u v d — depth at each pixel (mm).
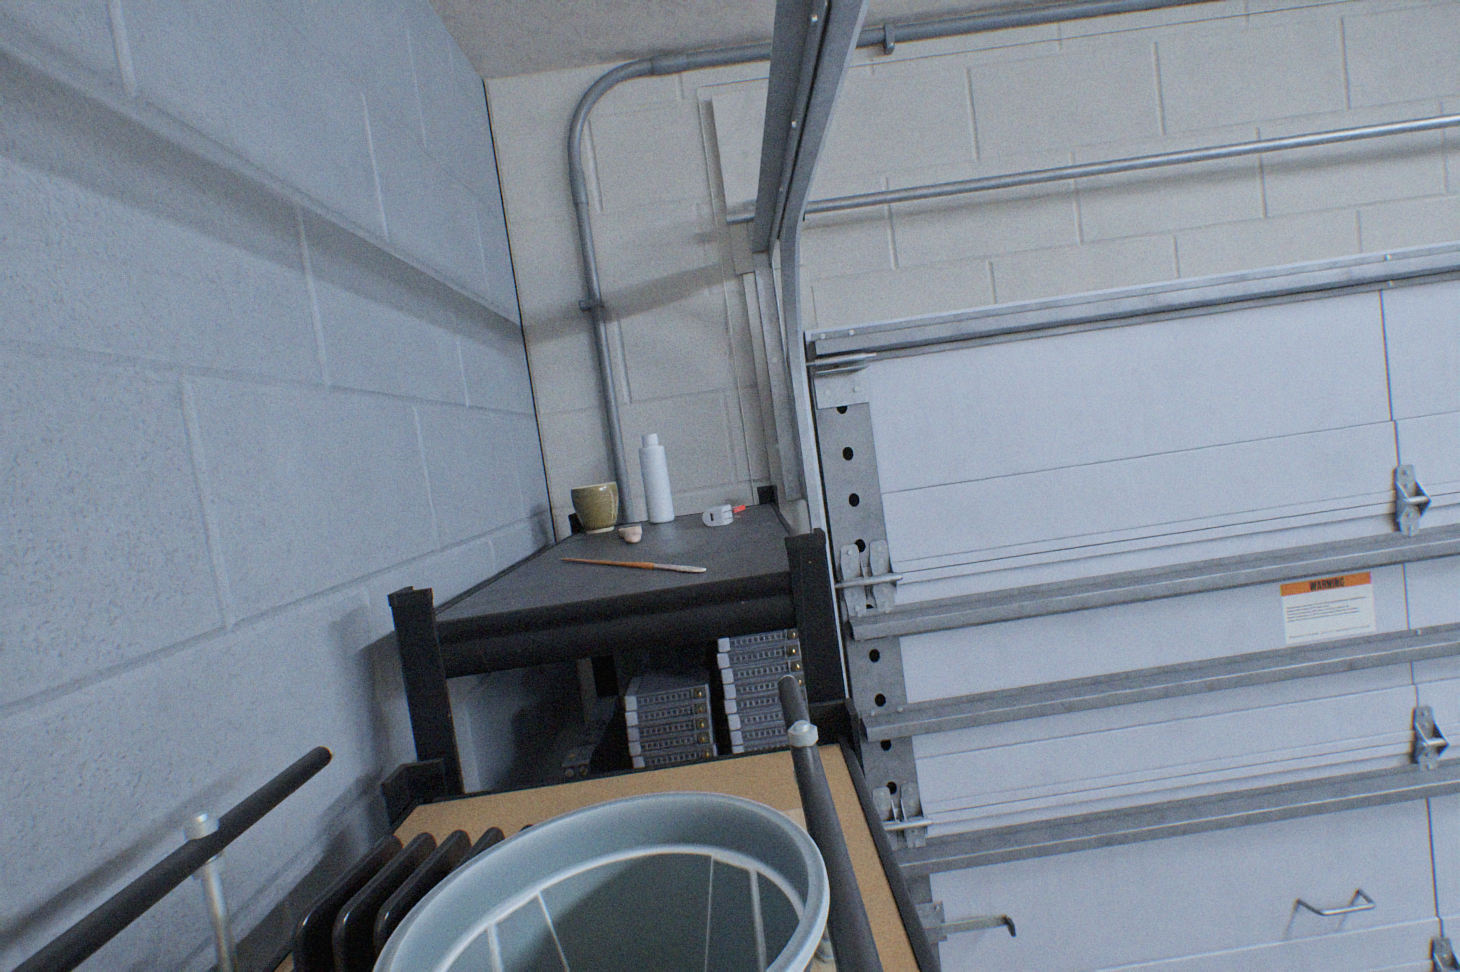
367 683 760
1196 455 1555
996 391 1545
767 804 573
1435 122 1484
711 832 312
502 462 1302
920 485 1552
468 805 646
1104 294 1524
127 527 491
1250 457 1558
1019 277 1584
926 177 1566
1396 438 1567
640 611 710
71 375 465
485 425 1240
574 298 1562
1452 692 1605
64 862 417
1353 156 1587
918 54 1550
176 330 561
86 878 428
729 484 1597
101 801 445
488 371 1296
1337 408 1565
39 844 404
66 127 487
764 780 614
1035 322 1474
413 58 1144
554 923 301
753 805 301
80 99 502
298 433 700
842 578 1545
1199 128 1575
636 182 1551
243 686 579
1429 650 1537
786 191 1079
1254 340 1553
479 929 278
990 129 1563
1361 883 1635
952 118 1560
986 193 1571
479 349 1264
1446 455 1569
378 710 774
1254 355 1554
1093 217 1581
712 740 923
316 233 784
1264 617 1588
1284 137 1482
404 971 240
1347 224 1596
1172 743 1593
